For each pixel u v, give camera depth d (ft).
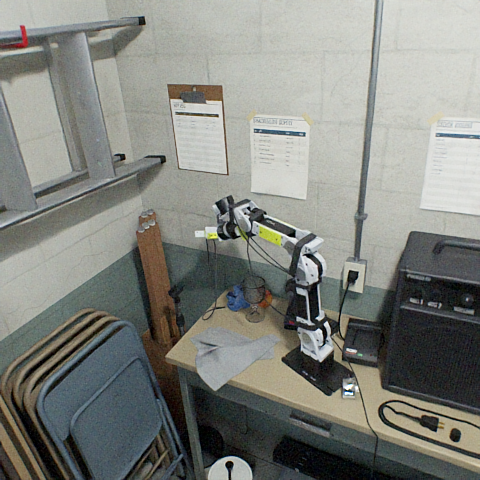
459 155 3.978
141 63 5.083
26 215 3.791
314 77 4.254
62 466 4.742
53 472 5.147
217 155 5.161
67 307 5.237
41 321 4.921
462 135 3.893
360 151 4.379
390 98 4.028
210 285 6.273
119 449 5.274
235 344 4.780
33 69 4.272
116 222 5.740
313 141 4.555
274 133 4.709
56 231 4.887
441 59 3.701
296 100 4.439
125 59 5.159
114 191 5.604
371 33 3.854
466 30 3.530
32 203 3.784
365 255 4.892
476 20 3.473
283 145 4.724
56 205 4.061
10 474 3.938
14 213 3.761
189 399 5.244
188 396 5.207
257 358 4.706
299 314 4.262
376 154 4.321
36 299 4.805
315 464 6.309
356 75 4.071
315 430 4.239
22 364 4.785
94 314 5.326
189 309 6.735
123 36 5.026
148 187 5.940
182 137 5.274
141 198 6.099
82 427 4.719
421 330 3.785
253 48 4.398
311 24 4.046
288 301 5.663
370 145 4.259
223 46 4.533
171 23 4.680
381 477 6.081
